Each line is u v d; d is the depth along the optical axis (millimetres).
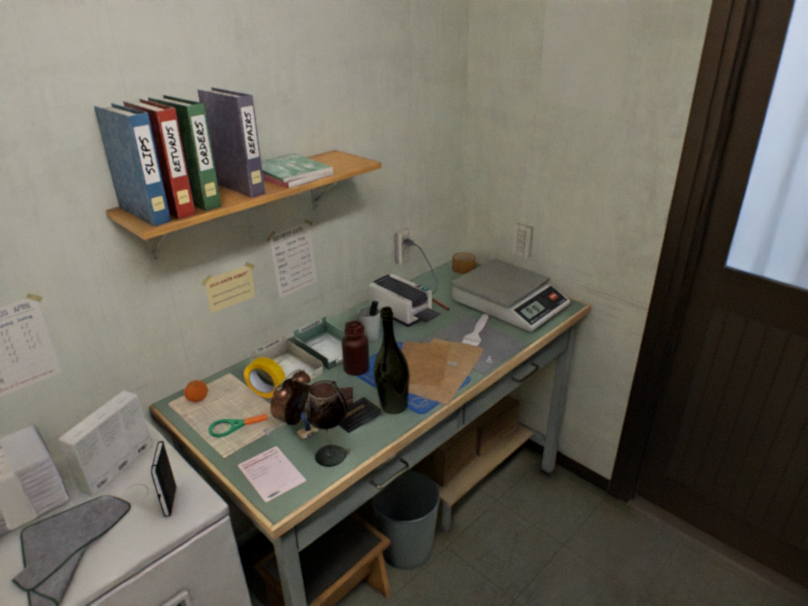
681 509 2189
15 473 1208
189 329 1644
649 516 2232
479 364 1753
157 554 1204
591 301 2082
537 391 2427
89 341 1449
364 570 1915
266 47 1522
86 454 1292
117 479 1377
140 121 1172
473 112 2150
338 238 1933
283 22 1531
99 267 1406
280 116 1622
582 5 1726
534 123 1987
